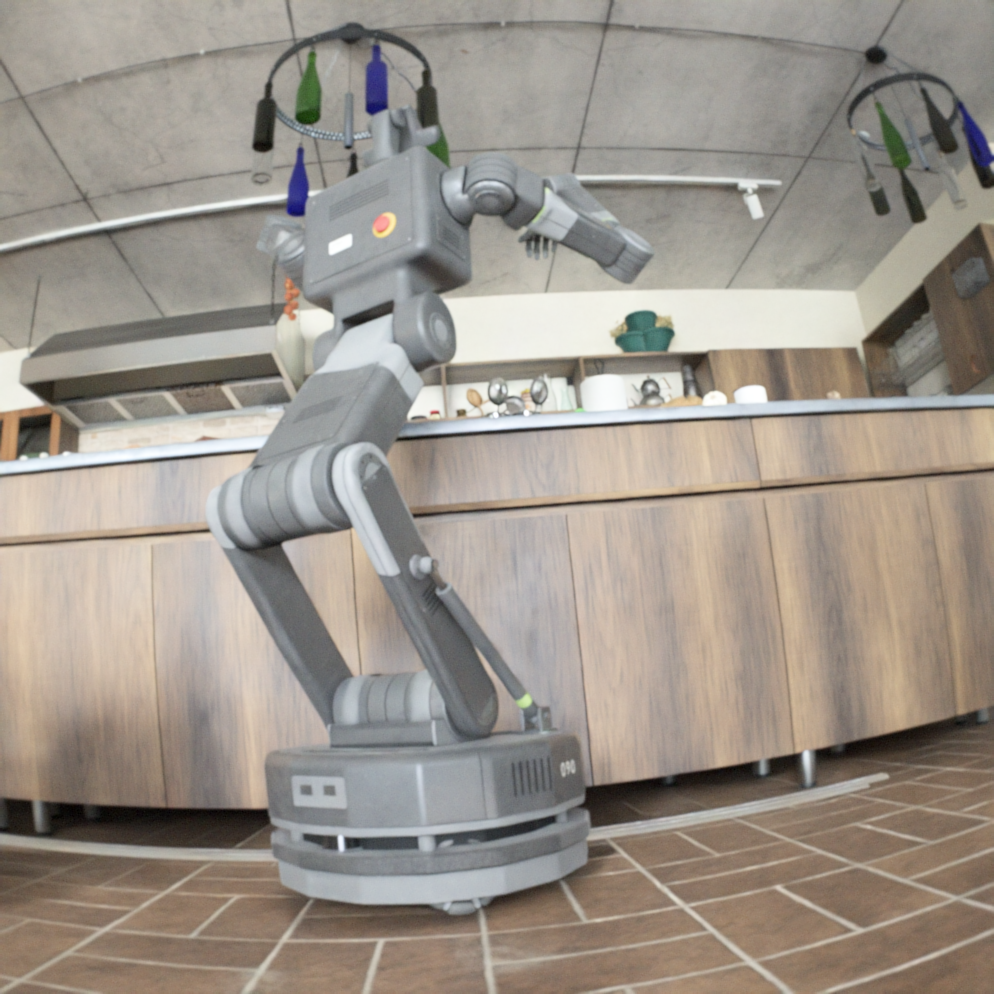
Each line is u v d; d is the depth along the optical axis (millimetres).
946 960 572
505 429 1819
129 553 1713
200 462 1774
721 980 675
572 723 1687
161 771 1601
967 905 699
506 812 1060
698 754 1684
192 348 4035
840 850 1102
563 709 1693
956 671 1757
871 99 3314
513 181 1403
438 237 1384
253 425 4932
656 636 1742
